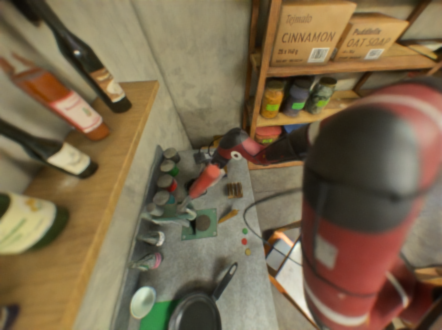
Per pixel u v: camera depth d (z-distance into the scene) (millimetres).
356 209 129
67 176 306
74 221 255
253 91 1261
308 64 787
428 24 966
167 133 1074
